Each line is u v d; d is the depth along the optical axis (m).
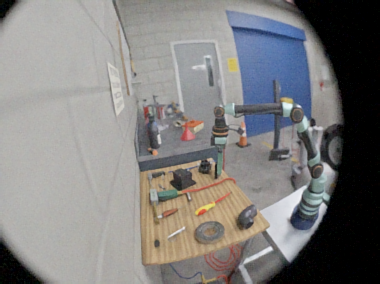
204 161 0.996
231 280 0.764
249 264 0.847
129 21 2.550
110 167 0.412
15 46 0.099
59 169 0.172
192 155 1.169
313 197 0.412
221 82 2.939
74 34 0.260
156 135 1.193
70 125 0.226
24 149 0.114
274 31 2.699
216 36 2.720
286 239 0.437
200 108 3.040
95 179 0.286
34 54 0.135
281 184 1.656
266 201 1.494
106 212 0.300
